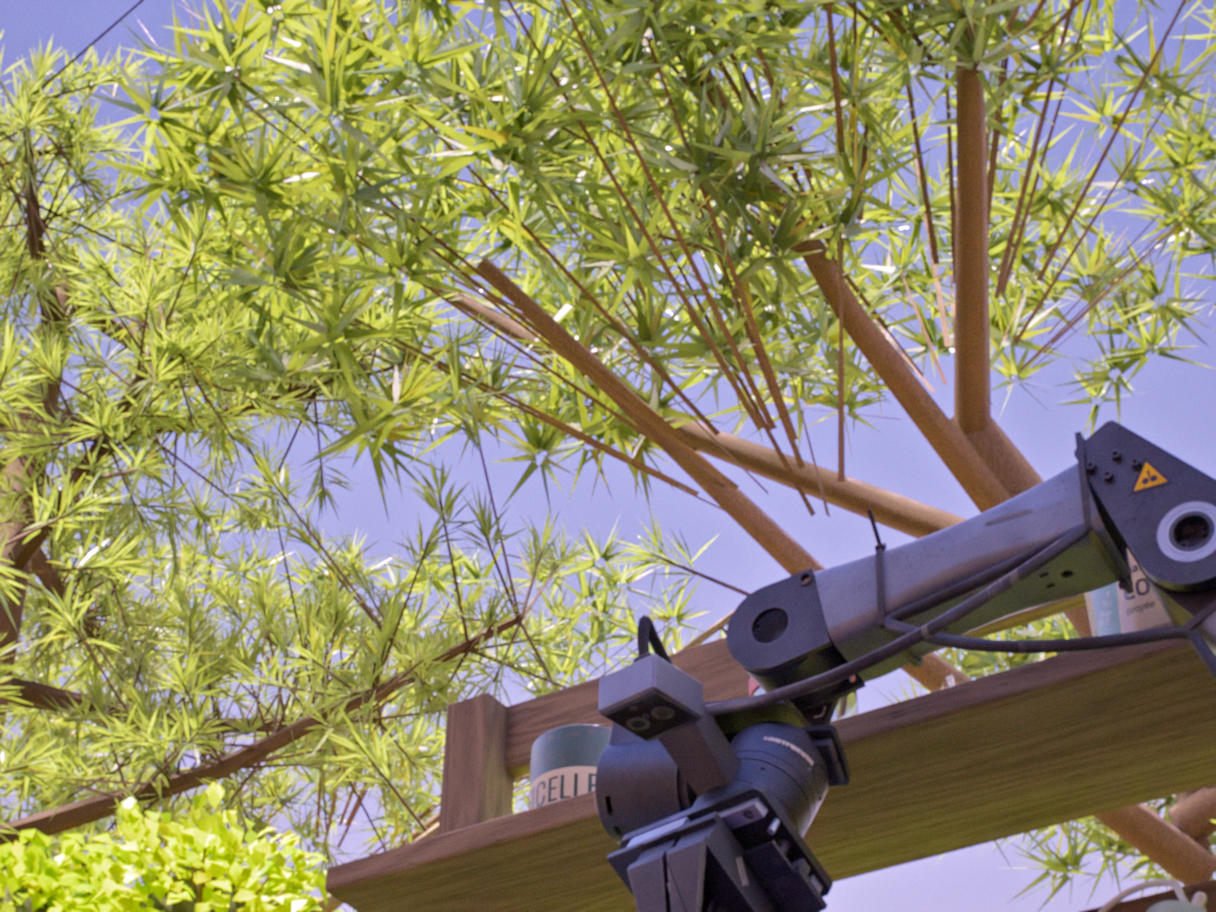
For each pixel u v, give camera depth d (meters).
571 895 1.514
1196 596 1.124
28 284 7.572
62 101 7.322
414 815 5.561
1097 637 1.114
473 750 1.691
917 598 1.211
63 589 7.801
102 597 8.064
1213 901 1.309
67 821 6.536
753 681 1.470
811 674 1.246
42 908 3.143
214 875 3.026
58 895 3.104
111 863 2.932
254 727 7.287
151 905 3.048
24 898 3.096
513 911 1.537
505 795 1.688
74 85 7.730
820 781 1.208
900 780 1.370
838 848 1.447
